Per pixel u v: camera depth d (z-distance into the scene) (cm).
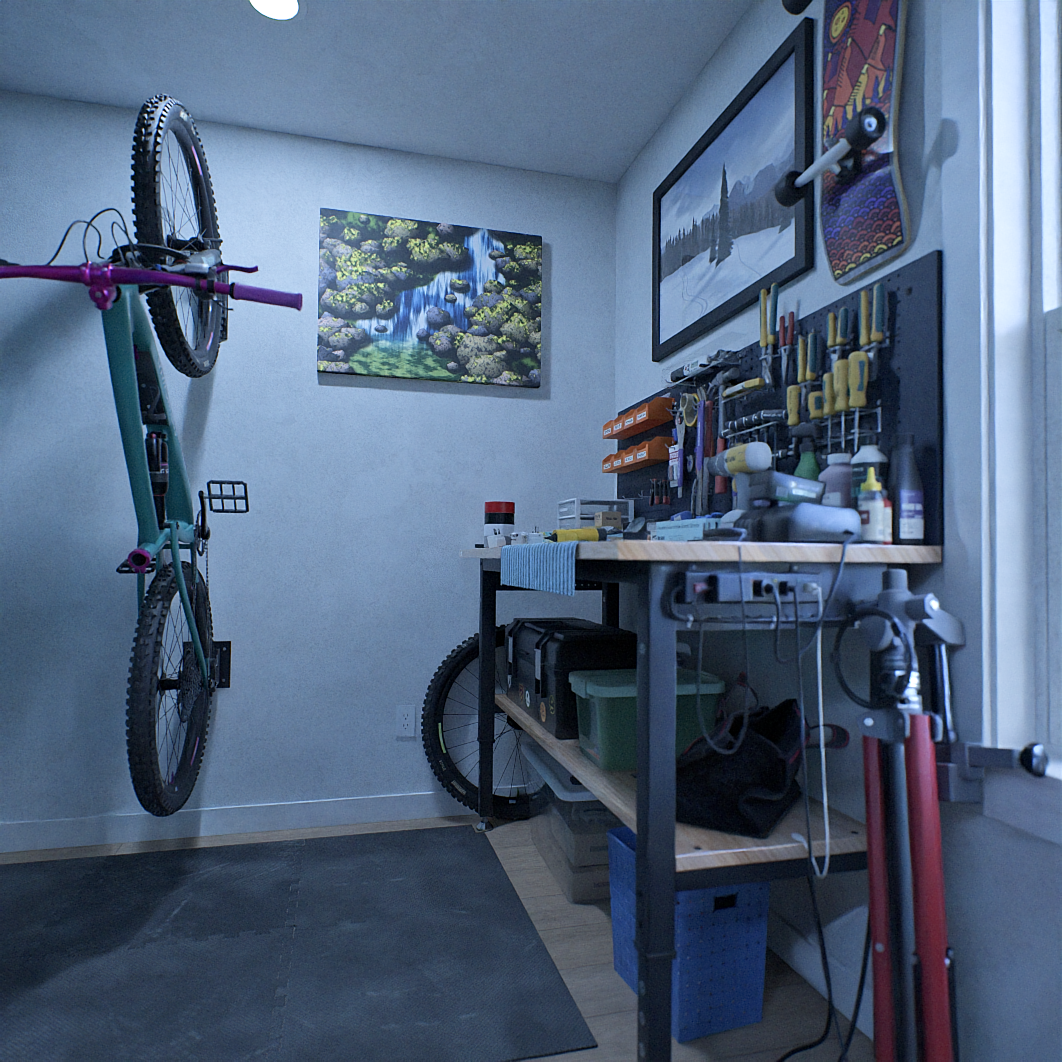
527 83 229.9
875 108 134.1
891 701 112.8
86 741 237.2
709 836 126.9
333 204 261.8
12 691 232.2
